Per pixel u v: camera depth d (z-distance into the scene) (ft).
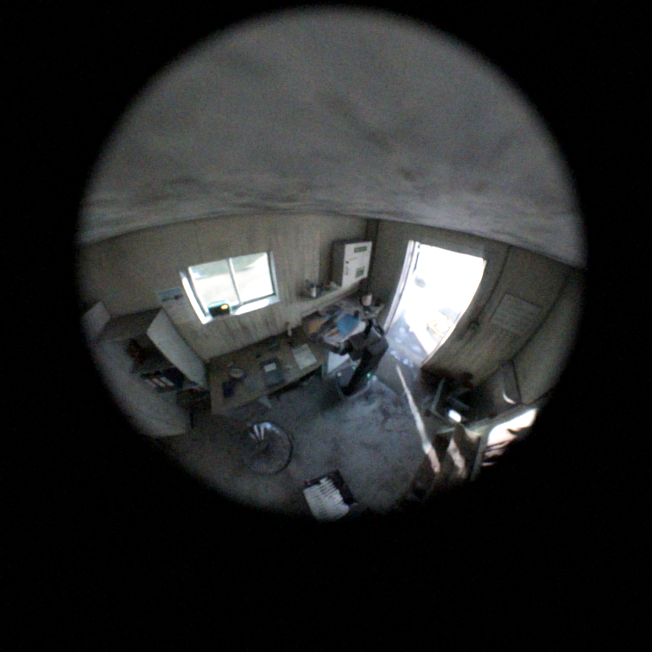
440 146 0.174
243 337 3.569
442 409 2.017
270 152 0.295
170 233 1.578
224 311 3.021
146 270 1.221
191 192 0.442
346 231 5.454
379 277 6.312
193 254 2.113
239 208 1.604
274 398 3.382
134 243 0.894
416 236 4.383
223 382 2.161
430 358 4.190
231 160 0.284
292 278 4.369
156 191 0.235
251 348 3.706
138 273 1.048
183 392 1.394
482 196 0.313
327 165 0.428
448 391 2.652
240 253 2.988
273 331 4.406
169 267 1.696
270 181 0.594
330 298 6.105
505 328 1.663
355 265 5.360
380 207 1.550
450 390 2.668
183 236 1.837
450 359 3.364
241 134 0.177
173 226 1.597
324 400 3.599
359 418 2.796
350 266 5.144
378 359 2.715
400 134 0.186
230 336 3.219
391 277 5.736
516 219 0.296
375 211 2.165
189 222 1.865
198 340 2.420
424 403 2.784
